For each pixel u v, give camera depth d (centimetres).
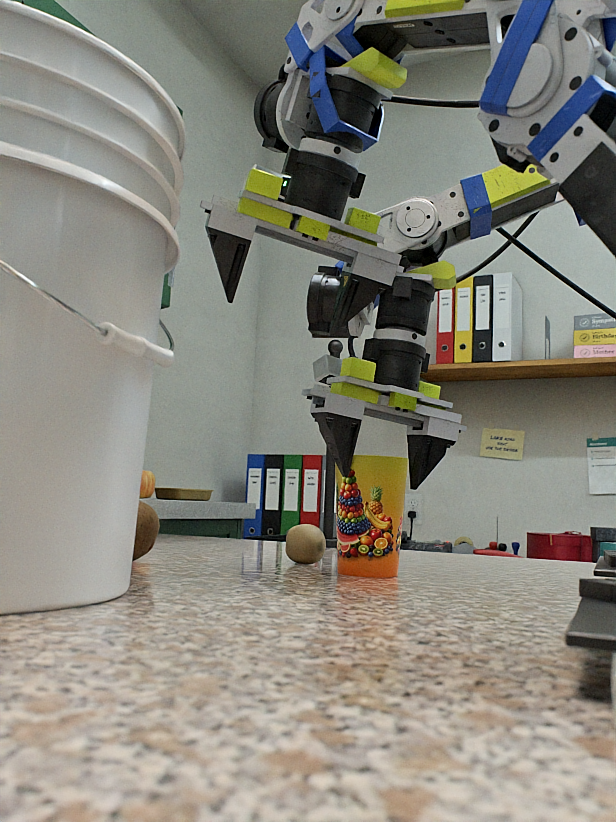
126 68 49.6
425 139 289.9
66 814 16.9
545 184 75.2
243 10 268.0
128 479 51.9
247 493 272.8
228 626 42.7
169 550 100.3
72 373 46.2
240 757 21.1
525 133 48.2
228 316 292.0
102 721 23.9
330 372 81.3
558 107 46.5
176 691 28.0
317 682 30.3
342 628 43.7
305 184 66.2
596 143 44.3
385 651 37.3
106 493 49.1
